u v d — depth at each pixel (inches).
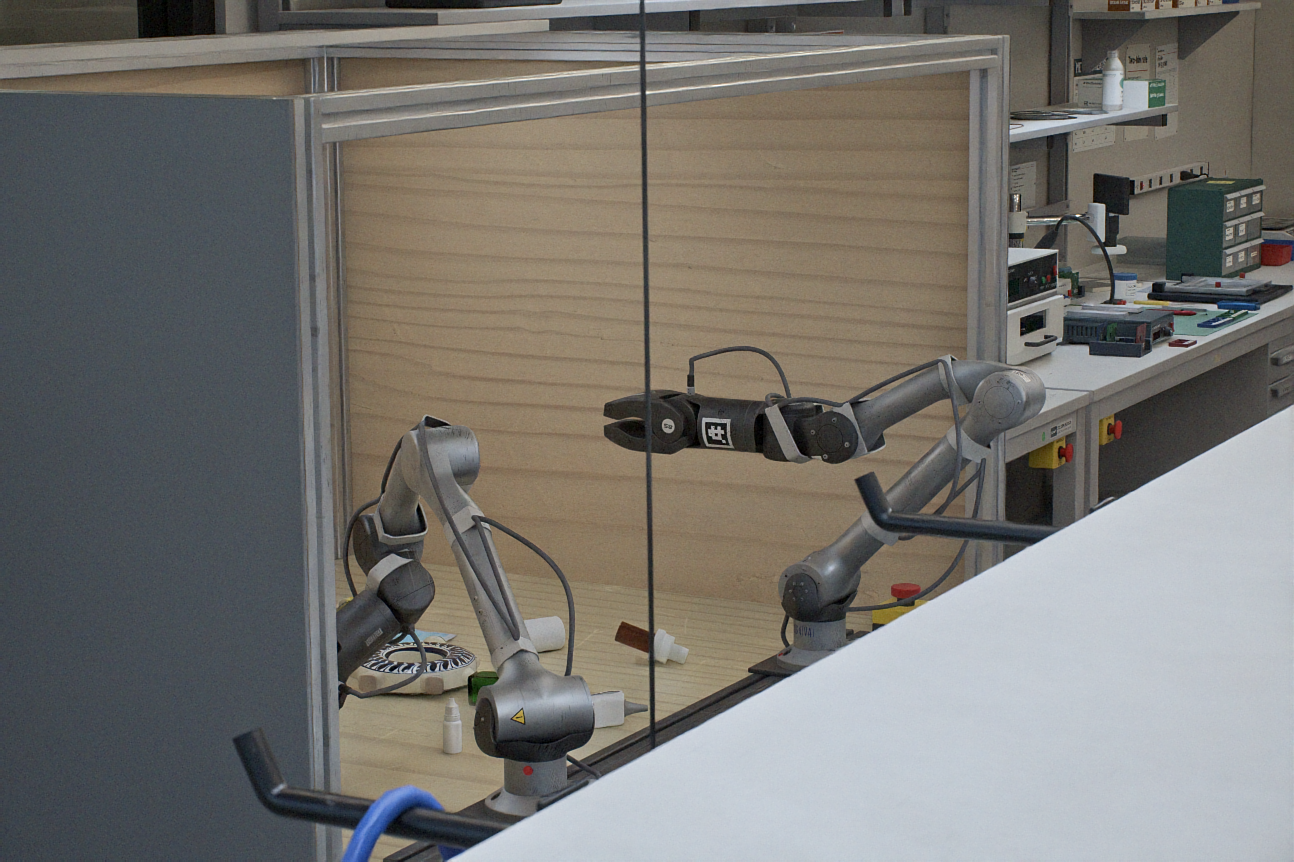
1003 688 28.59
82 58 124.82
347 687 124.63
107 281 97.16
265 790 26.78
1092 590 32.82
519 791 113.76
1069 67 299.02
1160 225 336.48
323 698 96.83
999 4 264.22
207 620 97.28
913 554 152.80
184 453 96.64
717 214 155.53
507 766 114.08
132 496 98.09
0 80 143.48
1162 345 253.03
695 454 158.58
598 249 159.65
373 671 139.19
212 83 158.49
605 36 155.51
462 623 153.90
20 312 99.34
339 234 167.68
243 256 94.09
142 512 97.98
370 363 168.71
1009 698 28.21
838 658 29.84
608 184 158.67
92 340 97.90
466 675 139.63
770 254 154.29
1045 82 298.51
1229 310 272.94
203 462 96.29
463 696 139.03
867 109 150.09
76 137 96.85
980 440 130.86
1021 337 238.07
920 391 132.13
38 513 100.38
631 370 159.80
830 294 152.86
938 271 149.50
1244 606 31.97
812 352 153.94
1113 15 300.54
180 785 99.04
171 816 99.47
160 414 96.90
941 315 149.80
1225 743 26.57
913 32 266.28
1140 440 282.50
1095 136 313.41
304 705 95.74
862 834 23.98
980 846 23.63
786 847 23.65
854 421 133.64
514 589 161.84
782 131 152.78
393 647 142.58
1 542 101.47
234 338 94.81
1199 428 279.37
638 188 157.75
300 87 165.71
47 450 99.71
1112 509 37.44
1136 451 282.88
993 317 146.66
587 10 183.63
